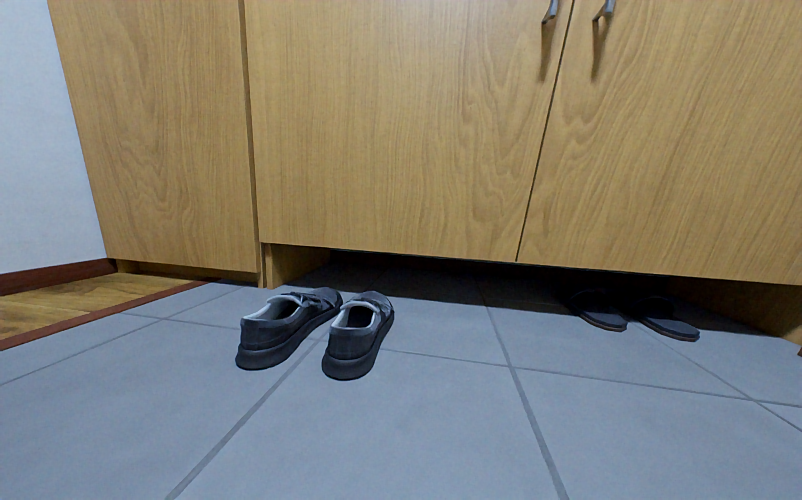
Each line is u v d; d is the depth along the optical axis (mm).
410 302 626
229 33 503
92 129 608
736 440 281
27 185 564
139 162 610
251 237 613
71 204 634
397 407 303
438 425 281
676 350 466
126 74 559
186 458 233
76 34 555
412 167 512
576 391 345
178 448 241
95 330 433
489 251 529
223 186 590
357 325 458
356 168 530
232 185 586
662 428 292
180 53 529
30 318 462
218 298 592
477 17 432
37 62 555
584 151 457
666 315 580
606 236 486
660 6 392
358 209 552
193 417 275
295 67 499
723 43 391
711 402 337
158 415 276
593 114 441
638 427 292
